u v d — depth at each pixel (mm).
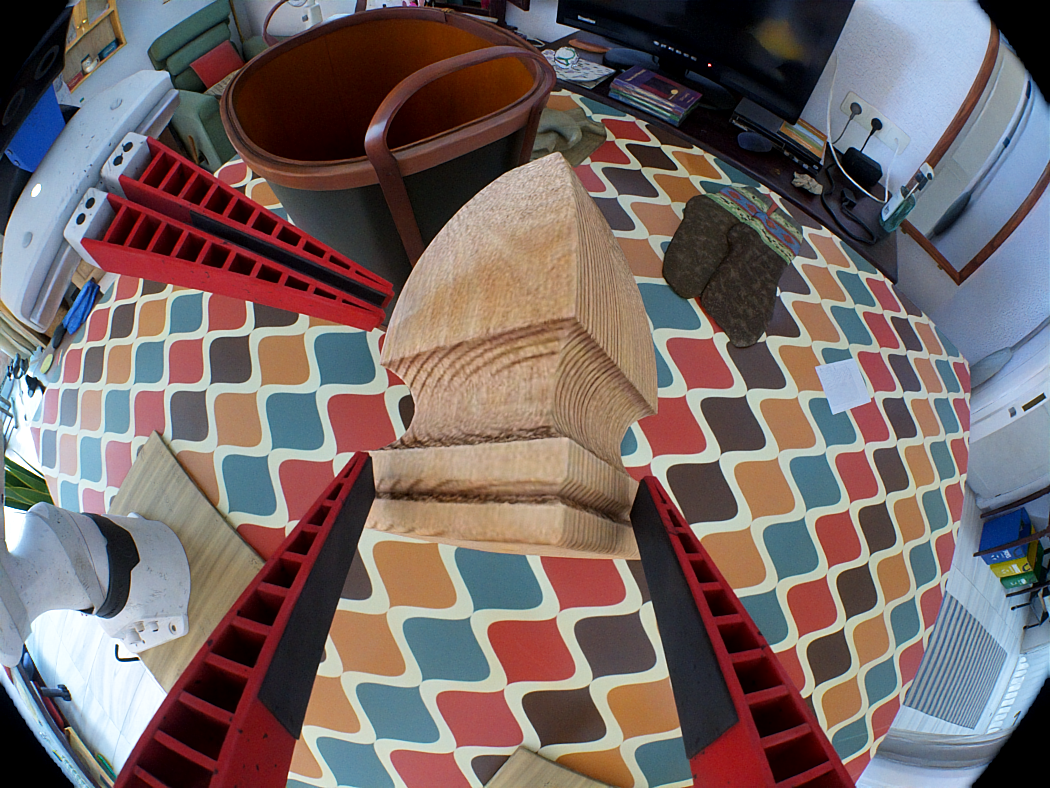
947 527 467
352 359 531
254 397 504
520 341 126
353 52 434
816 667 398
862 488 494
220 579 403
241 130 273
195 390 501
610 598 439
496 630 421
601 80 917
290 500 459
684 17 746
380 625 415
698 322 577
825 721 362
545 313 119
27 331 1183
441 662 404
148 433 471
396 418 505
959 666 1016
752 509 482
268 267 120
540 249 132
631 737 373
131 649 331
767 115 873
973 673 963
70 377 490
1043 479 846
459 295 144
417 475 122
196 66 1446
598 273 136
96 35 679
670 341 563
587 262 129
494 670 404
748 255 615
